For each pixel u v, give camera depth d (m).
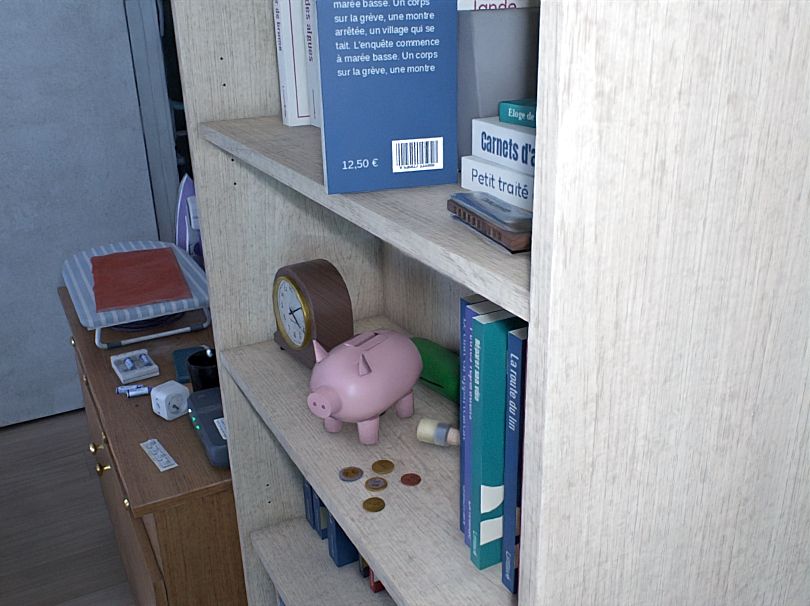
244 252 1.095
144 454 1.320
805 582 0.608
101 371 1.614
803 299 0.487
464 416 0.688
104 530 2.407
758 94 0.410
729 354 0.471
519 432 0.602
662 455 0.472
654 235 0.408
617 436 0.447
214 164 1.035
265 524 1.261
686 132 0.395
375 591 1.116
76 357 2.077
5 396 2.945
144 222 2.977
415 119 0.630
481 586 0.671
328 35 0.590
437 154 0.646
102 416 1.443
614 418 0.440
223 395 1.155
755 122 0.416
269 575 1.181
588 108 0.362
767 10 0.394
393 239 0.565
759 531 0.552
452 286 1.021
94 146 2.808
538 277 0.395
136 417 1.436
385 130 0.627
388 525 0.751
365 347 0.872
